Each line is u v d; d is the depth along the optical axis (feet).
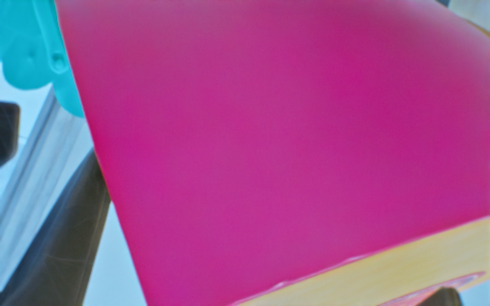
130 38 0.318
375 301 0.448
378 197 0.286
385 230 0.282
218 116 0.297
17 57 1.728
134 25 0.323
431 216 0.287
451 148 0.302
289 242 0.280
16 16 1.756
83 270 0.325
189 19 0.323
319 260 0.278
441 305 0.450
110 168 0.291
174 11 0.327
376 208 0.285
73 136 3.340
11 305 0.299
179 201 0.287
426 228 0.284
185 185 0.288
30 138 3.341
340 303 0.394
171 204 0.286
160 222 0.285
